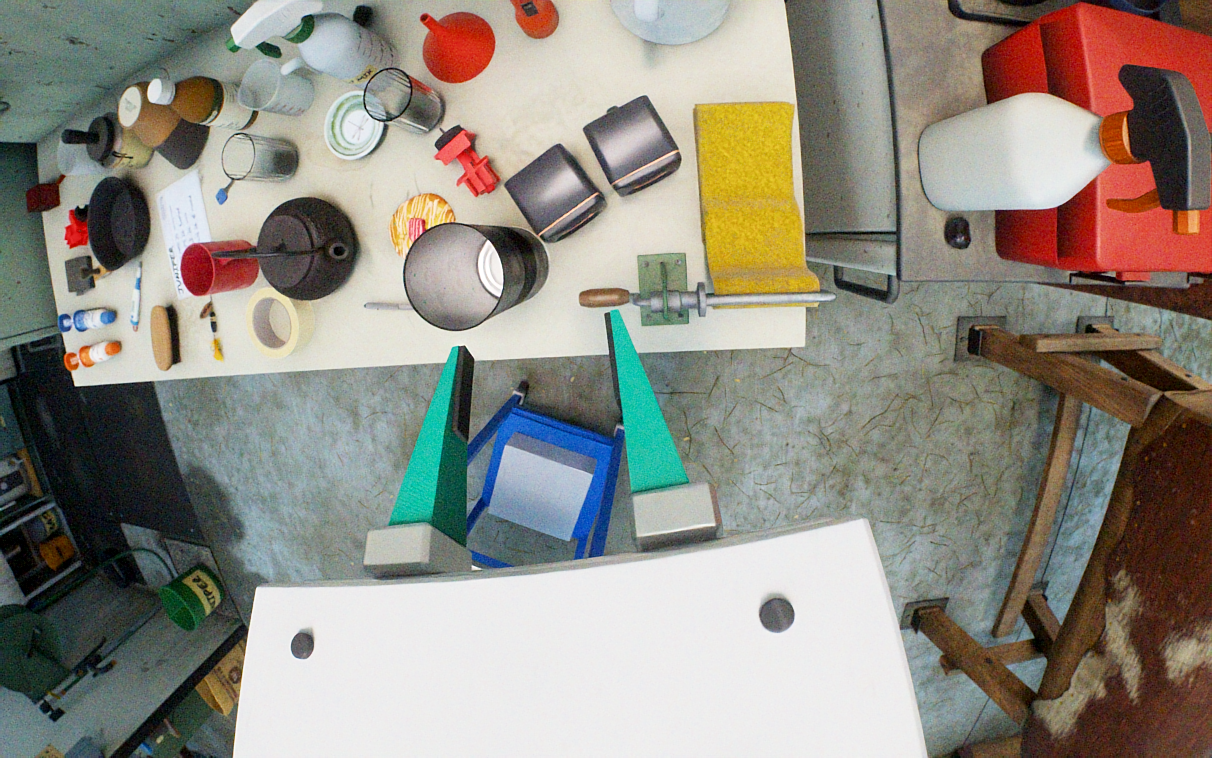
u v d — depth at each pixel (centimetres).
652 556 8.8
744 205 52.2
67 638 200.3
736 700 7.0
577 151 57.7
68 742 134.9
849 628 7.1
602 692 7.6
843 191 59.7
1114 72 23.1
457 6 54.2
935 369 139.4
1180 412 63.6
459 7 54.2
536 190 51.8
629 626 8.1
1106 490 136.3
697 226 58.0
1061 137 23.0
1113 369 124.8
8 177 68.2
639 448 11.6
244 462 198.0
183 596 202.6
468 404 15.2
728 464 160.4
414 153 60.9
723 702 7.0
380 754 7.7
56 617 215.9
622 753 6.9
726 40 50.8
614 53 53.4
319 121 61.4
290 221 57.5
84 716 151.7
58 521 257.0
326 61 46.3
